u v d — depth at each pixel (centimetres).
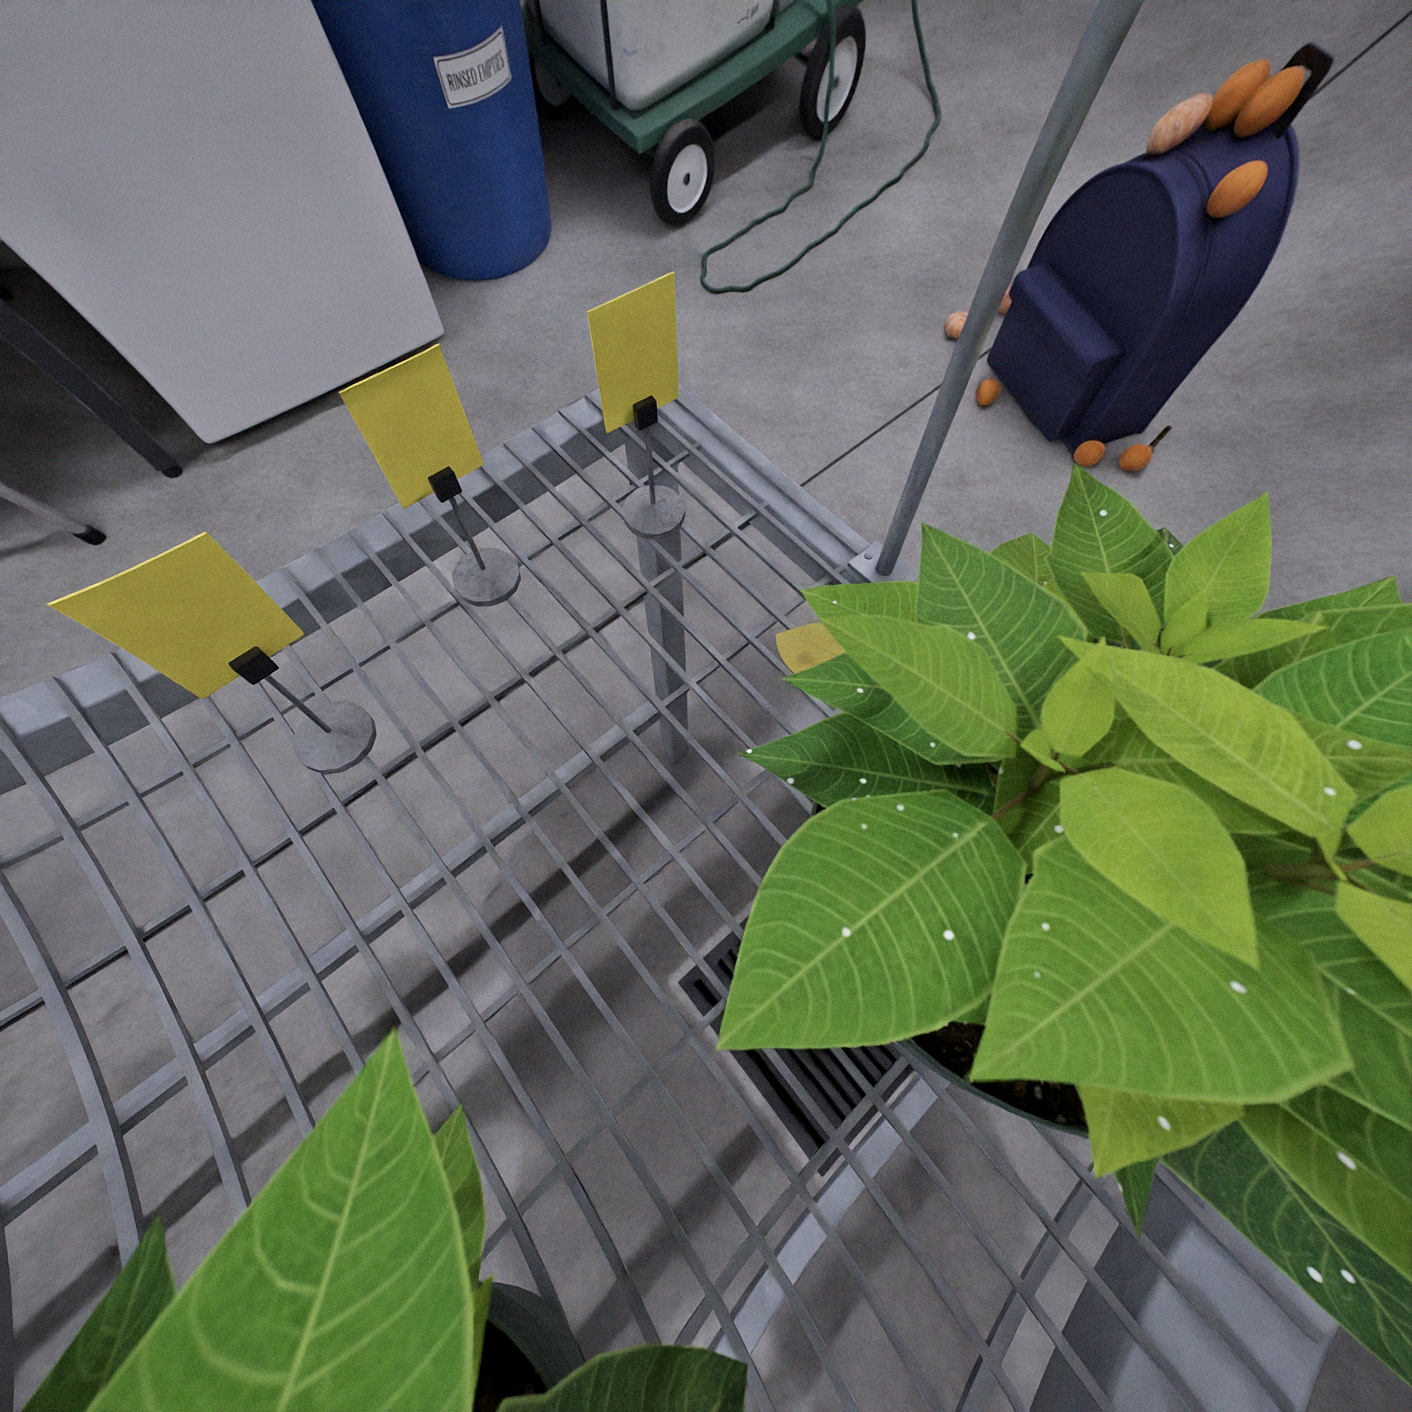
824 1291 95.3
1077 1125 24.8
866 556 49.0
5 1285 34.4
